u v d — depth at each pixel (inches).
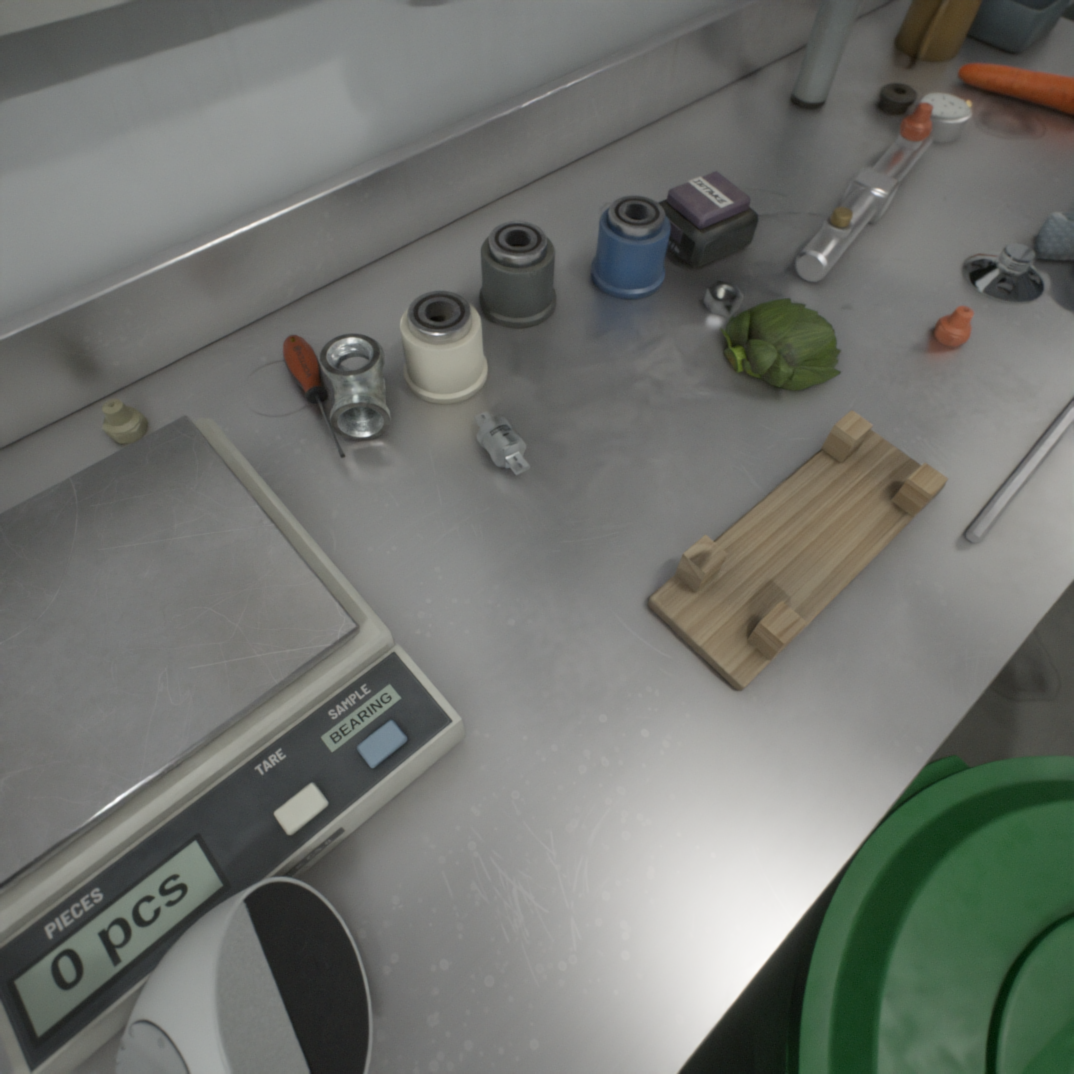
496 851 17.33
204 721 15.77
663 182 31.84
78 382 23.25
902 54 38.66
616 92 31.28
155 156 21.67
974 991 21.62
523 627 20.43
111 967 14.34
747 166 32.73
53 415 23.41
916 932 22.36
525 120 28.82
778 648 18.91
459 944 16.29
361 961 15.80
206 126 22.09
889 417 25.05
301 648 16.74
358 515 22.18
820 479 22.87
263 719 16.46
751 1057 29.59
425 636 20.18
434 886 16.89
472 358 23.65
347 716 17.14
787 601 20.55
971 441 24.61
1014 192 32.36
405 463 23.28
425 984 15.86
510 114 28.10
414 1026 15.46
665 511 22.65
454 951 16.21
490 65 27.60
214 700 16.02
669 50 31.82
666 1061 15.30
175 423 20.07
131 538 18.10
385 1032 15.39
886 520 22.13
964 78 36.67
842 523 22.02
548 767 18.42
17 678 16.13
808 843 17.67
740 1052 31.26
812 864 17.42
